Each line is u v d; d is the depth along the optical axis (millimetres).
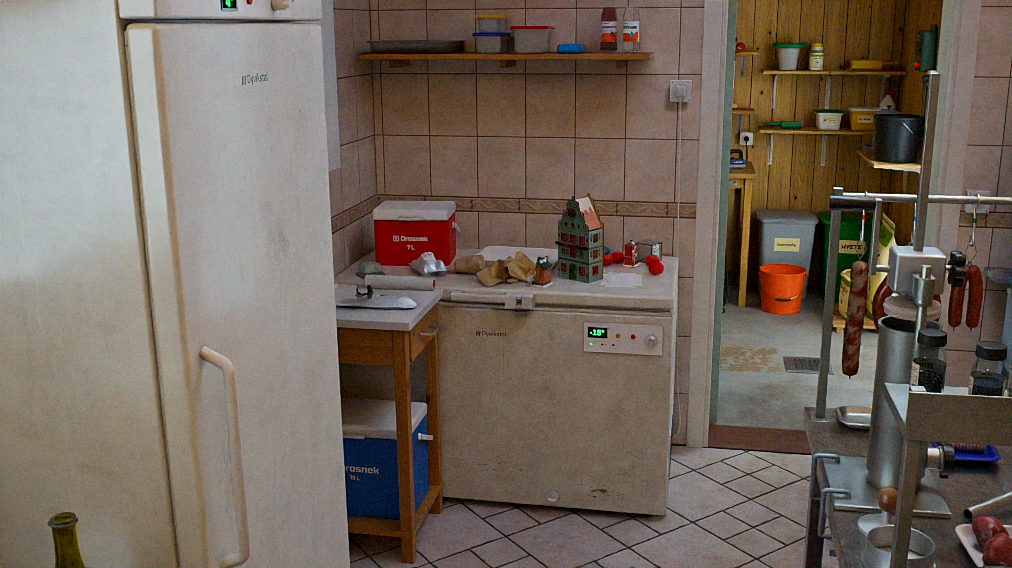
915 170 5479
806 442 4229
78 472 1491
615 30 3713
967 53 3609
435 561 3320
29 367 1460
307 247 1826
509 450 3602
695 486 3844
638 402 3459
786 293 6068
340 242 3798
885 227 5846
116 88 1319
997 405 1279
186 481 1456
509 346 3500
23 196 1389
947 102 3675
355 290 3450
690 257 4012
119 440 1461
